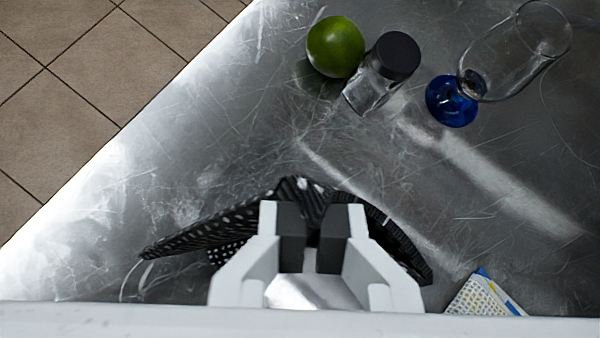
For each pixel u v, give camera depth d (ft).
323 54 1.725
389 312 0.351
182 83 1.766
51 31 4.705
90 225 1.555
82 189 1.582
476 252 1.819
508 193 1.925
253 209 0.564
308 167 1.775
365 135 1.864
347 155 1.823
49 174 4.311
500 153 1.972
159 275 1.555
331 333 0.328
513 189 1.935
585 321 0.349
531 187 1.956
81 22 4.798
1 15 4.645
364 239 0.441
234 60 1.838
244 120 1.775
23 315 0.330
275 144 1.774
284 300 1.616
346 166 1.809
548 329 0.340
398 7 2.080
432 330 0.334
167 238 0.863
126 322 0.328
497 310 1.711
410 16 2.080
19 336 0.316
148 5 5.011
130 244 1.564
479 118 2.001
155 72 4.811
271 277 0.461
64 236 1.528
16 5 4.706
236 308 0.346
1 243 4.066
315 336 0.326
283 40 1.910
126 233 1.571
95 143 4.479
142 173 1.639
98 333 0.320
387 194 1.811
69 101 4.542
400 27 2.051
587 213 1.977
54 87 4.550
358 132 1.861
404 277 0.403
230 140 1.741
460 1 2.165
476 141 1.965
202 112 1.749
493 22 2.170
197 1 5.148
